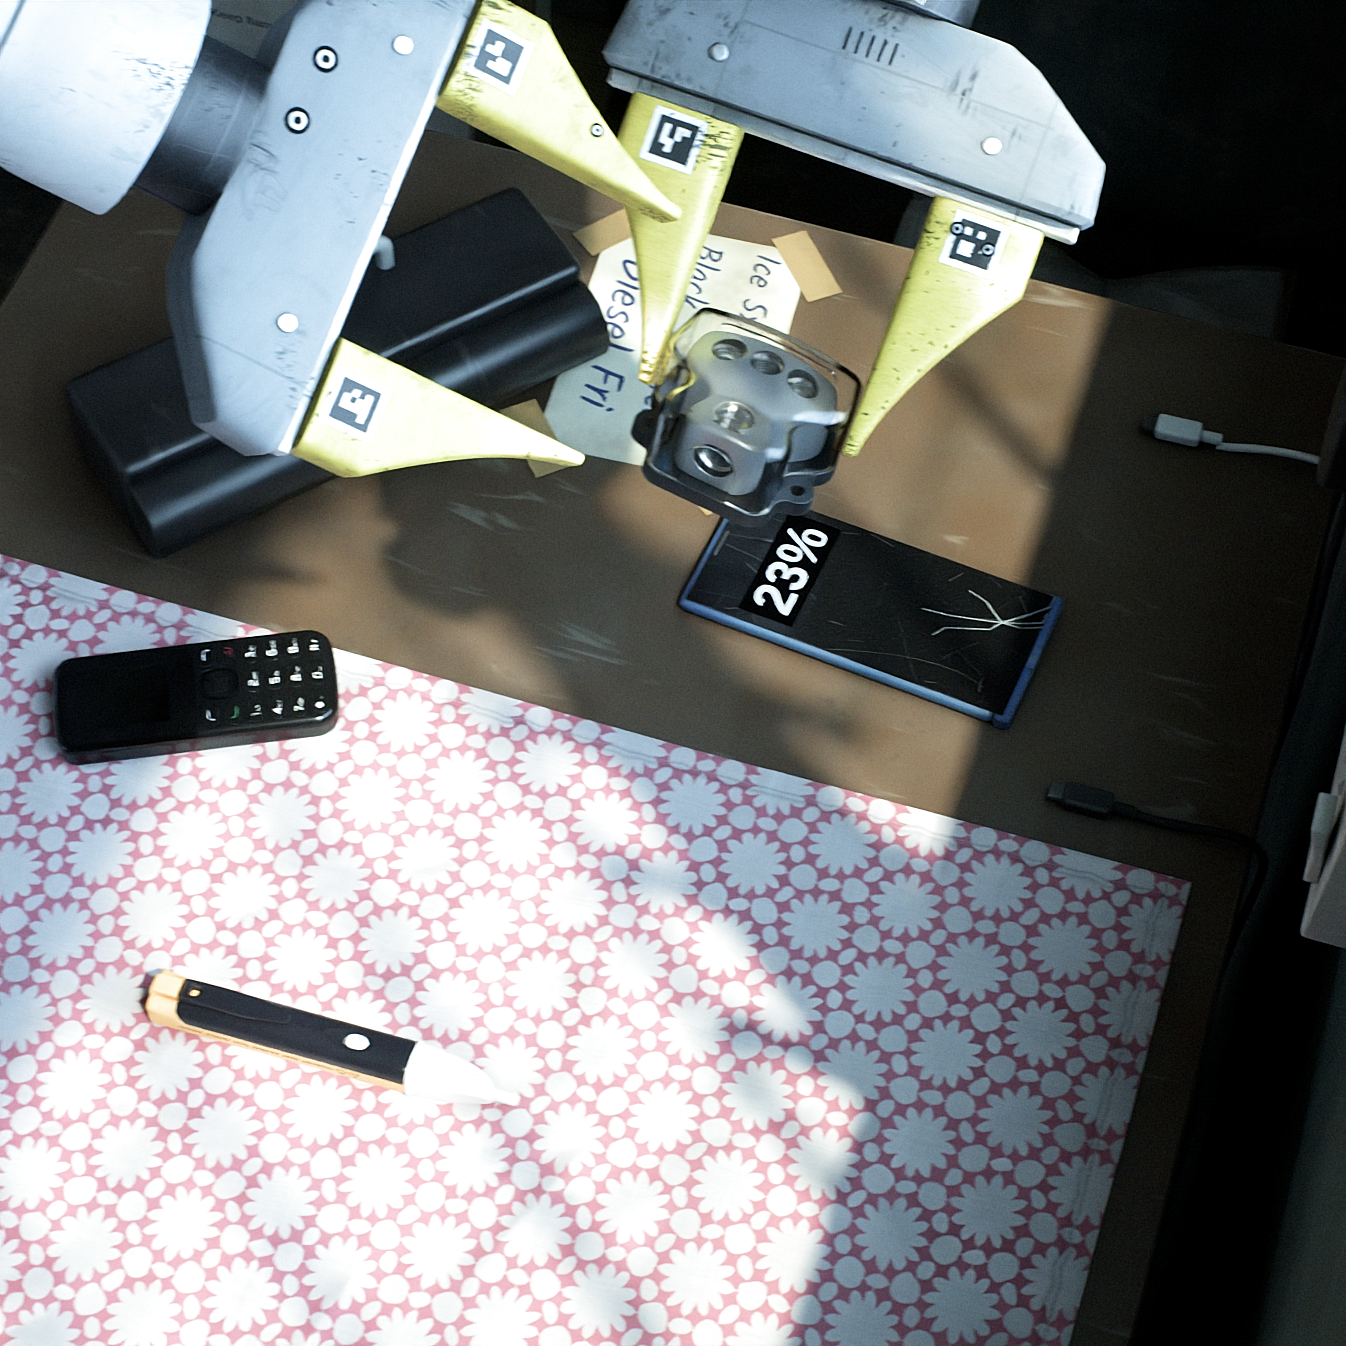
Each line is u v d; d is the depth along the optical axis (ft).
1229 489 4.388
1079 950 3.927
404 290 4.357
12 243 7.930
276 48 2.827
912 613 4.207
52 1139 3.731
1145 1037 3.855
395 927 3.923
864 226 8.041
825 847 4.009
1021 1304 3.638
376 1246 3.662
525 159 4.740
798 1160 3.742
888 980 3.894
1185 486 4.389
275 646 4.114
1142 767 4.102
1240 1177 4.584
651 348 3.106
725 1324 3.614
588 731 4.109
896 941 3.928
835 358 4.515
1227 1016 6.021
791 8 3.025
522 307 4.384
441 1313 3.614
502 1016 3.851
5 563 4.247
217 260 2.777
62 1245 3.650
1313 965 4.360
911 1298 3.639
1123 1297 3.651
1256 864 6.491
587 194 4.699
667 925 3.933
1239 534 4.340
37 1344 3.575
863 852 4.006
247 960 3.888
